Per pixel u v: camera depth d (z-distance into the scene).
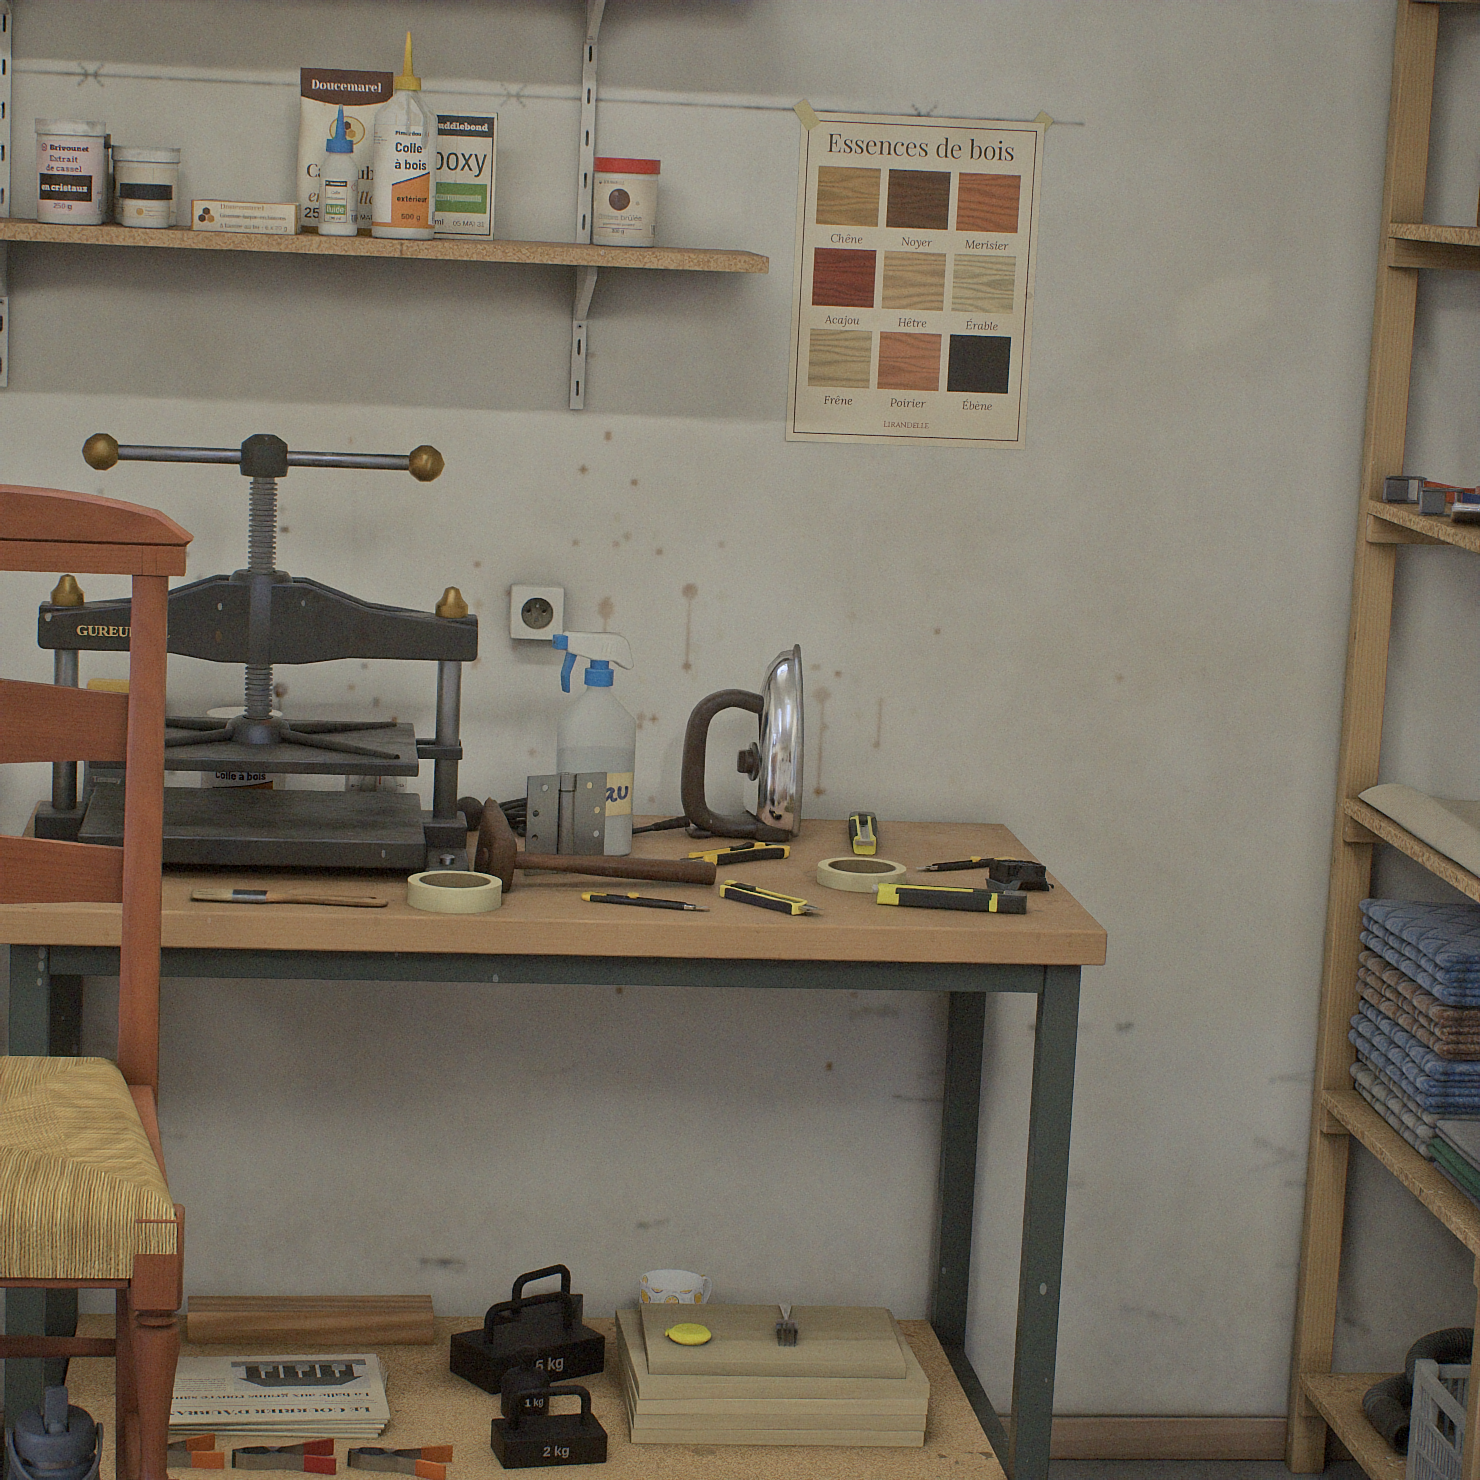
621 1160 4.398
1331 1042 4.423
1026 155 4.236
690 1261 4.432
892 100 4.207
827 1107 4.417
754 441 4.259
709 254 3.982
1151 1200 4.489
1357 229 4.300
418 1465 3.843
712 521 4.270
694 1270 4.434
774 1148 4.419
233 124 4.122
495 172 4.078
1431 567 4.386
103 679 4.141
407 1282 4.393
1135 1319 4.515
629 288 4.209
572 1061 4.368
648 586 4.275
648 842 4.131
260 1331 4.237
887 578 4.308
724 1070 4.393
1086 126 4.239
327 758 3.822
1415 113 4.228
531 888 3.846
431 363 4.197
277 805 3.989
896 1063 4.418
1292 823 4.423
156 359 4.159
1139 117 4.245
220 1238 4.355
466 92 4.147
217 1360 4.120
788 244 4.222
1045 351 4.281
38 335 4.138
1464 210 4.311
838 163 4.211
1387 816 4.255
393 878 3.863
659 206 4.196
